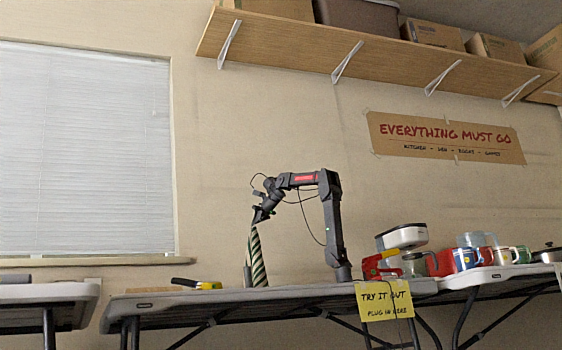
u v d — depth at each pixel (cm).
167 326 198.6
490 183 318.3
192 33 272.5
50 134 223.5
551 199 336.8
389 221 273.7
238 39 257.9
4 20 231.8
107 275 205.0
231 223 236.4
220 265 226.0
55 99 231.2
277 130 268.6
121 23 257.1
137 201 227.2
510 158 336.0
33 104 225.7
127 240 218.1
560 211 335.7
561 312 298.2
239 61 276.5
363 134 291.8
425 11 351.1
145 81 253.8
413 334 189.3
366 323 221.5
